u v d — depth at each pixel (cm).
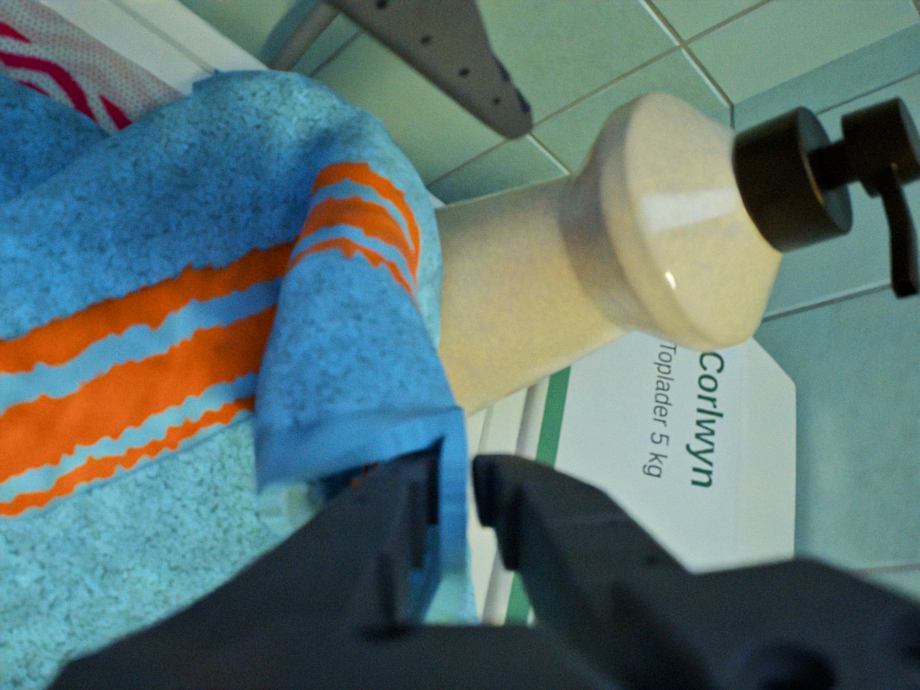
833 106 43.6
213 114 18.5
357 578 7.2
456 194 67.2
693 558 27.4
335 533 8.2
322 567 7.4
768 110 47.8
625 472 29.1
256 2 52.5
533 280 18.7
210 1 53.2
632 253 15.6
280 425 11.9
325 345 12.8
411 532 9.9
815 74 45.8
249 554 18.0
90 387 15.1
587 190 16.6
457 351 20.7
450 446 10.5
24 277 13.7
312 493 15.4
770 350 38.8
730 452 29.6
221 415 17.8
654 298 15.8
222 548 17.6
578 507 8.7
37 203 14.3
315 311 13.6
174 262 16.7
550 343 19.6
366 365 12.3
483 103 11.4
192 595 17.0
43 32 19.0
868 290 35.9
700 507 28.4
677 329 16.3
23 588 14.8
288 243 19.8
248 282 18.8
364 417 11.2
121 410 15.7
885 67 41.3
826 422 34.2
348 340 12.7
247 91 19.6
